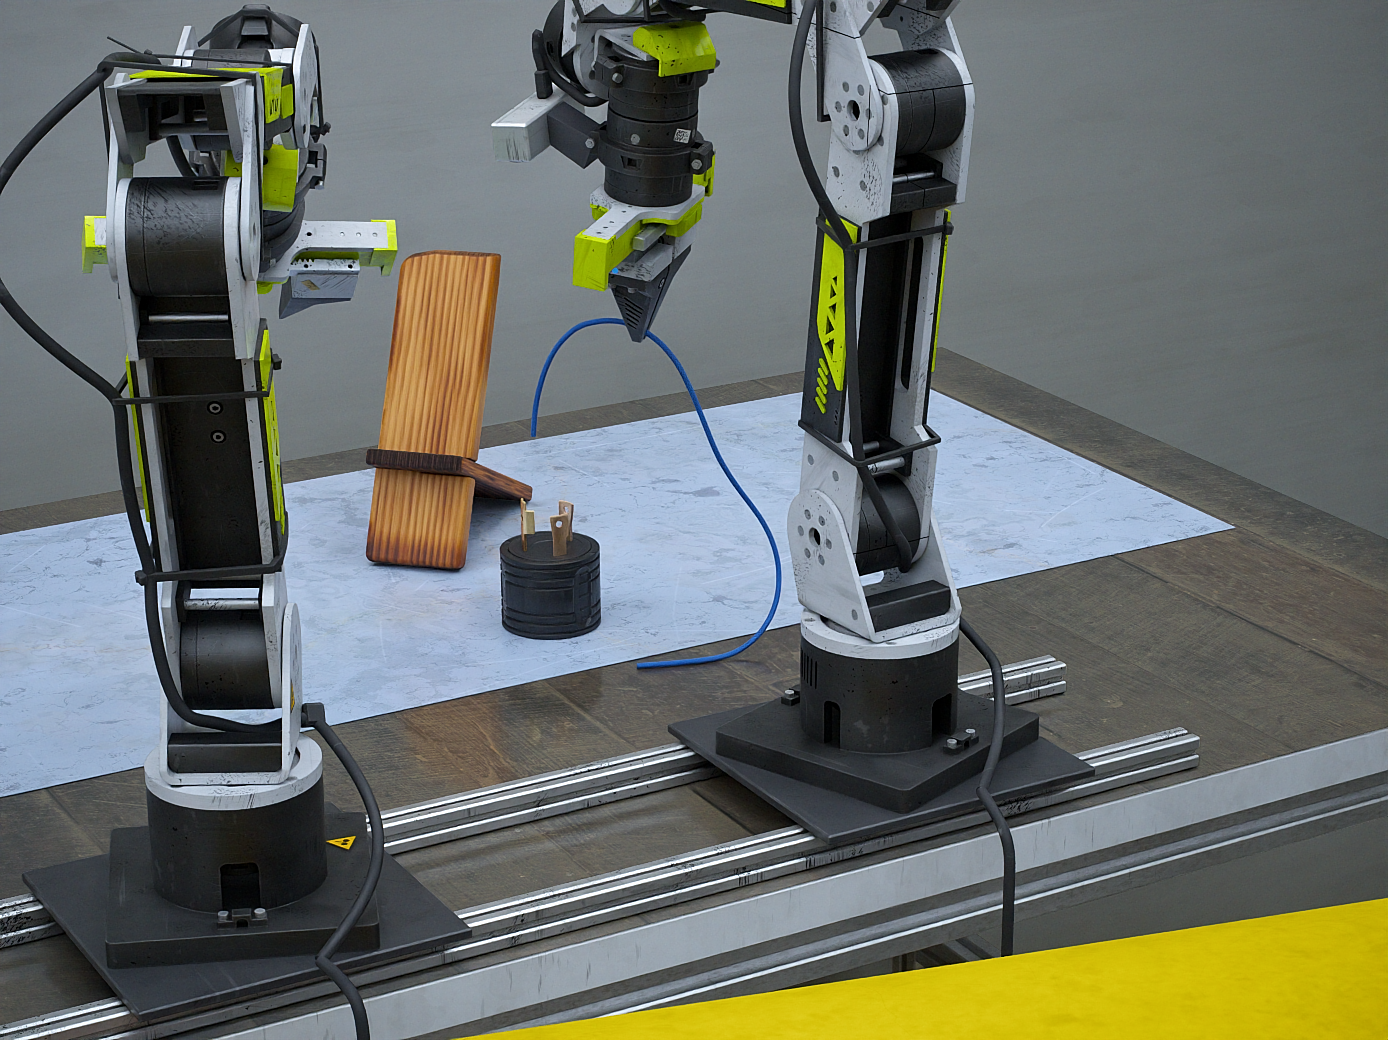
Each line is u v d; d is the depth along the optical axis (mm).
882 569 1822
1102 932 3190
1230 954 489
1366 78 3031
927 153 1741
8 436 2434
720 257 2717
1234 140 2969
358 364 2570
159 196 1458
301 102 1690
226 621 1618
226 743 1605
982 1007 472
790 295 2765
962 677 1971
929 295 1767
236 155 1482
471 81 2546
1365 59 3023
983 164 2829
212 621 1618
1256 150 2987
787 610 2139
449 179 2562
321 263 1858
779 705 1876
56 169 2389
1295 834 1943
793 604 2149
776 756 1814
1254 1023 466
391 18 2493
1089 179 2895
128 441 1532
